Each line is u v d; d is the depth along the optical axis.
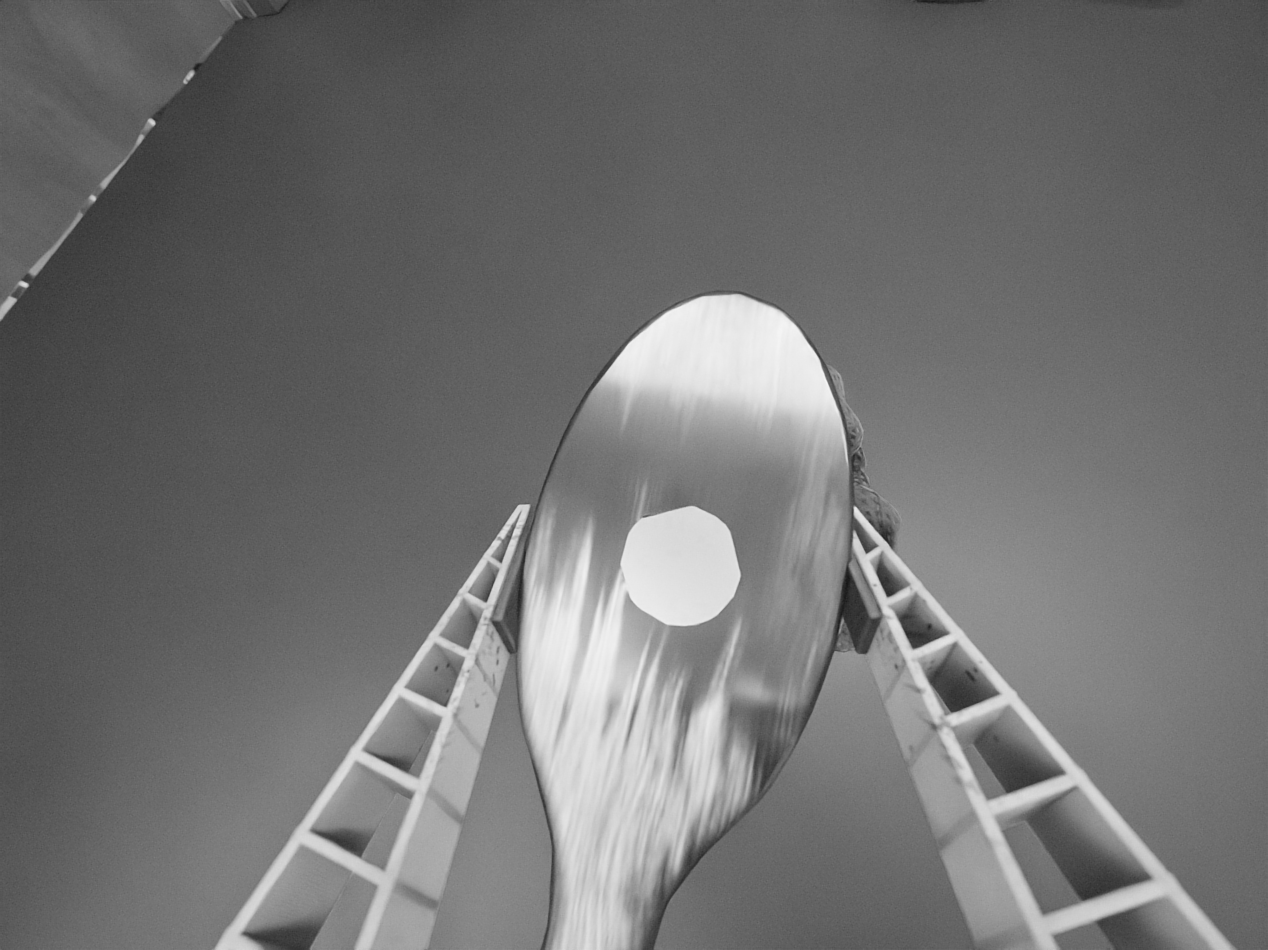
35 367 0.424
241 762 0.256
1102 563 0.214
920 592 0.076
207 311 0.406
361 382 0.342
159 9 0.551
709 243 0.327
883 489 0.244
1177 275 0.256
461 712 0.071
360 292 0.377
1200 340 0.241
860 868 0.192
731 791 0.082
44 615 0.319
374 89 0.487
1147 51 0.315
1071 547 0.219
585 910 0.083
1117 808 0.184
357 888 0.224
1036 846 0.184
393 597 0.275
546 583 0.090
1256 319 0.240
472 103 0.444
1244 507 0.212
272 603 0.289
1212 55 0.304
